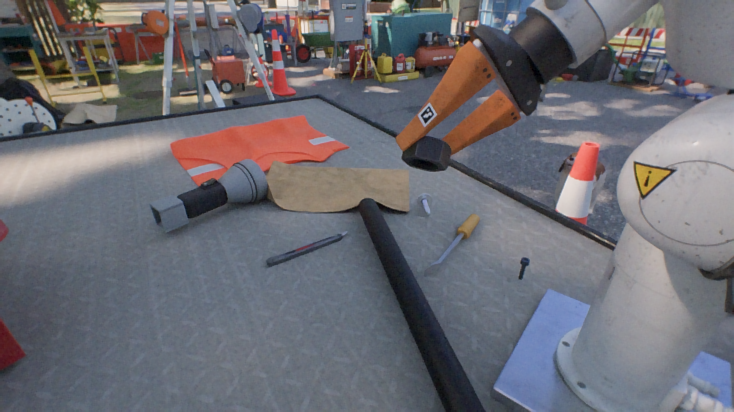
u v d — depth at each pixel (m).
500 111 0.404
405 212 0.773
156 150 1.088
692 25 0.284
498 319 0.520
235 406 0.414
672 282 0.308
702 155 0.215
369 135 1.187
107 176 0.936
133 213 0.778
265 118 1.355
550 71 0.351
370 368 0.454
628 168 0.250
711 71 0.317
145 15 3.428
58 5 7.753
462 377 0.402
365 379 0.442
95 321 0.523
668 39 0.323
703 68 0.318
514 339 0.490
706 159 0.214
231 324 0.516
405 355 0.470
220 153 1.038
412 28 6.831
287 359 0.466
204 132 1.225
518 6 6.819
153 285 0.586
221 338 0.495
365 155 1.043
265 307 0.544
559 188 2.292
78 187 0.885
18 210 0.793
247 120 1.336
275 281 0.592
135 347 0.484
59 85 6.485
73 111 4.515
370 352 0.474
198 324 0.517
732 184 0.207
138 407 0.414
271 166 0.955
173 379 0.443
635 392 0.370
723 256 0.222
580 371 0.413
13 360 0.449
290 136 1.148
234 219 0.755
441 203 0.805
